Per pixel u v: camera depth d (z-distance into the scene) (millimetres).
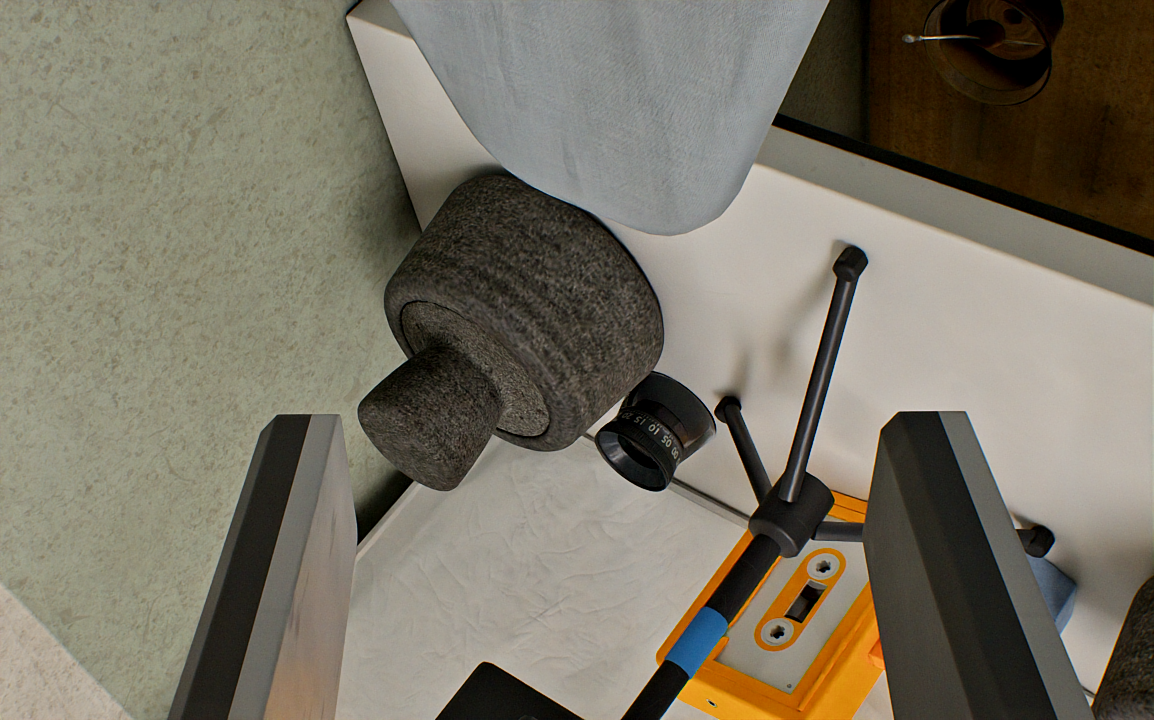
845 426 679
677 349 727
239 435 769
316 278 765
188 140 655
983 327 560
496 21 441
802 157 574
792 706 653
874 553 159
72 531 700
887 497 152
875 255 570
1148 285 502
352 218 768
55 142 598
